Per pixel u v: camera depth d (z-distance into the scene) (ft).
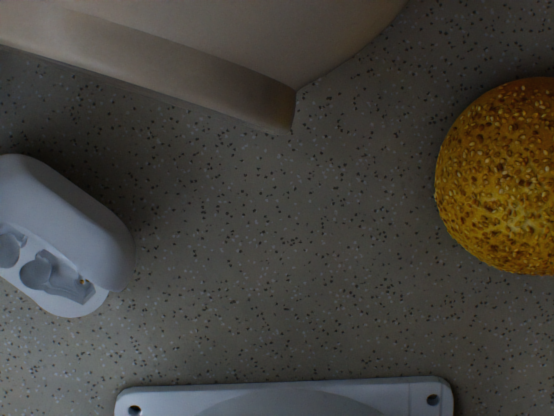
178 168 1.414
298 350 1.498
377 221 1.438
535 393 1.522
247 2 0.904
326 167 1.414
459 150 1.331
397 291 1.470
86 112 1.389
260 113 0.980
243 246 1.448
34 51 0.925
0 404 1.524
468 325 1.487
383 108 1.389
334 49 0.996
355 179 1.419
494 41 1.362
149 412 1.508
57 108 1.387
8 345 1.494
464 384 1.516
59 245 1.199
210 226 1.439
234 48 0.939
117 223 1.251
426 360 1.504
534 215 1.309
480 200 1.320
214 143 1.403
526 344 1.497
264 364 1.504
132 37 0.915
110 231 1.217
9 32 0.931
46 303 1.321
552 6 1.347
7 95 1.381
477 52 1.366
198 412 1.508
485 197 1.315
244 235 1.443
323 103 1.387
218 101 0.945
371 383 1.498
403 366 1.506
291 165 1.413
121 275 1.227
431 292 1.471
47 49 0.917
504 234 1.326
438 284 1.467
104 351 1.497
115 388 1.516
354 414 1.466
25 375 1.509
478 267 1.460
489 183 1.308
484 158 1.309
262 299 1.473
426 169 1.415
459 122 1.348
